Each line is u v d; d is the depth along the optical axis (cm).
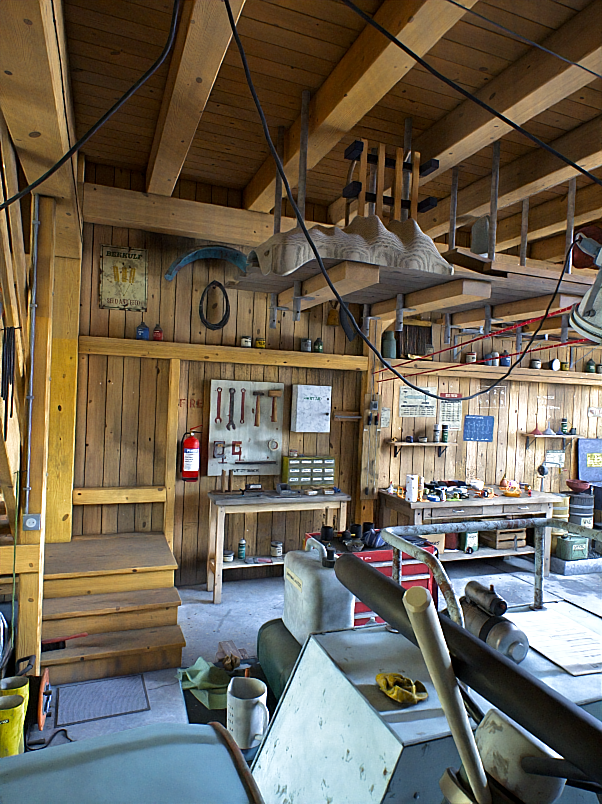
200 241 484.3
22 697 242.7
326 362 518.8
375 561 362.5
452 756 99.1
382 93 284.6
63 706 298.1
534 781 44.4
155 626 364.1
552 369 626.2
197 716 164.0
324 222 527.8
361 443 542.6
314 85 321.2
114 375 461.1
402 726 100.4
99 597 367.4
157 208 450.3
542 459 641.4
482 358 604.1
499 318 382.6
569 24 256.1
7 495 273.7
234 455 498.2
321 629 170.0
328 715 116.4
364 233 276.8
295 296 326.6
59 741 269.8
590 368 651.6
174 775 51.0
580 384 659.8
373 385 537.1
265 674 181.0
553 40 265.0
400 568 141.6
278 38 279.7
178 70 272.1
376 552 332.5
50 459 426.8
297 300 328.7
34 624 291.0
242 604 451.6
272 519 518.6
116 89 335.0
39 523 287.0
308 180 465.9
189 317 482.9
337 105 298.4
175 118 320.9
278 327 514.1
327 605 170.5
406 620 37.6
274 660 172.0
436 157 357.6
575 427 659.2
